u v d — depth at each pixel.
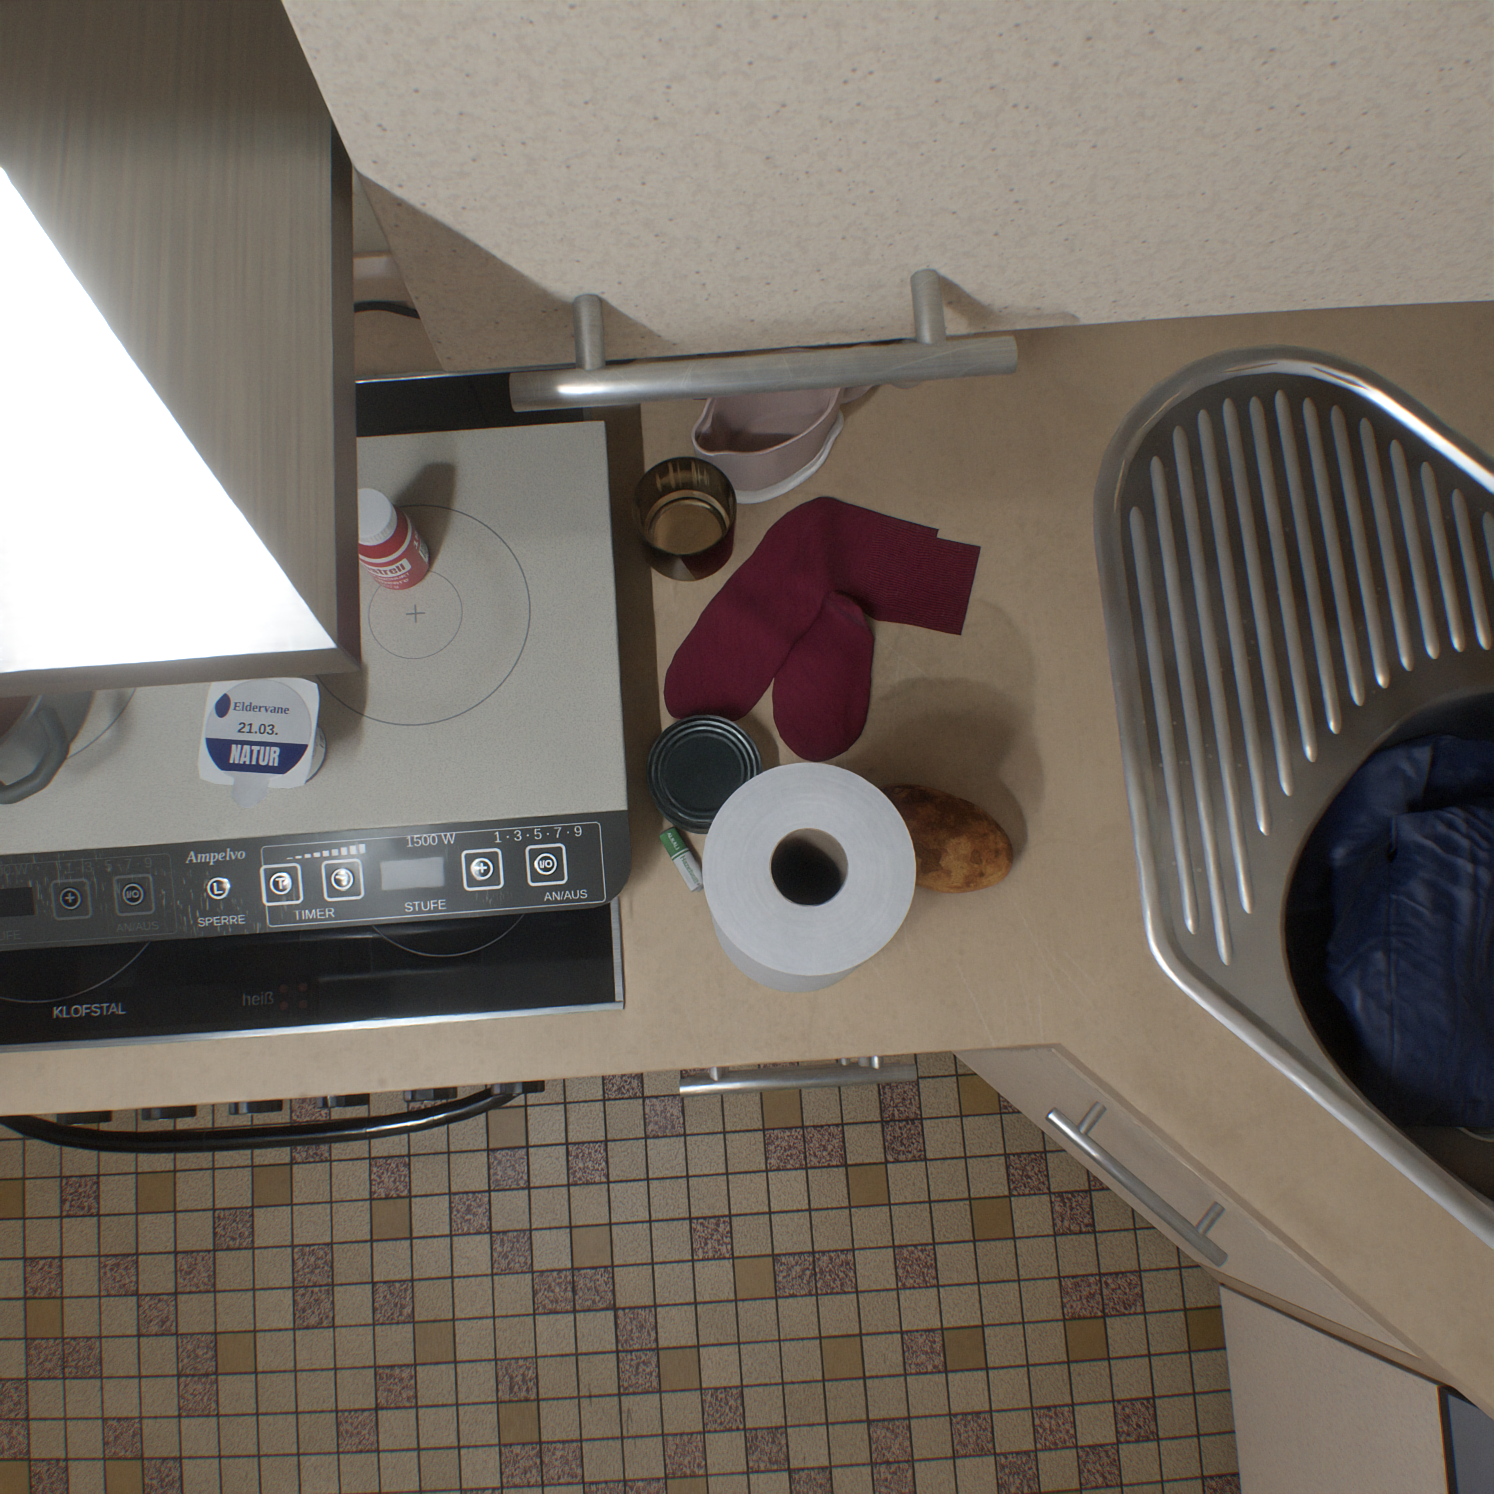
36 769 0.935
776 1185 1.885
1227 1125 1.020
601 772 1.016
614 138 0.453
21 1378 1.849
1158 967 1.044
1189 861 1.062
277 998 1.047
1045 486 1.124
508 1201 1.887
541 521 1.057
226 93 0.424
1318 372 1.142
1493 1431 1.065
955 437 1.134
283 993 1.047
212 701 0.965
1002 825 1.068
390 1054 1.041
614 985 1.045
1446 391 1.134
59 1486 1.819
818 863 0.959
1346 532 1.115
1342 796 1.216
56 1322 1.864
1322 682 1.090
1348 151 0.484
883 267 0.540
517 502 1.060
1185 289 0.572
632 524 1.123
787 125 0.453
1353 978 1.112
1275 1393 1.560
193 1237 1.885
